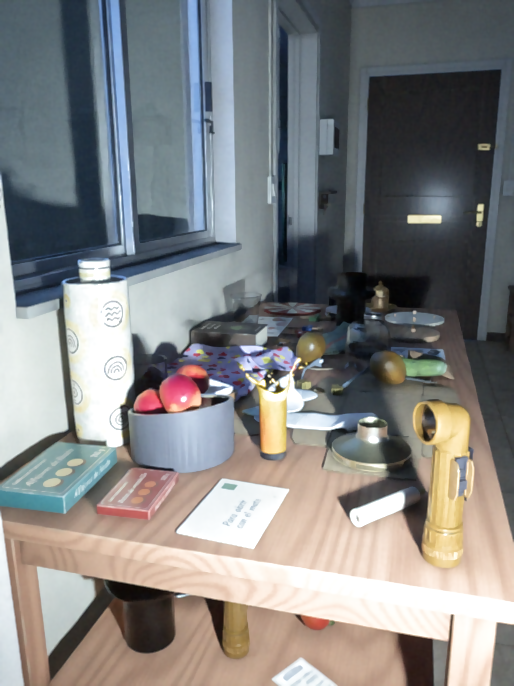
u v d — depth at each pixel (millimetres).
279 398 969
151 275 1395
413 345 1726
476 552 743
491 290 4720
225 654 1029
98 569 851
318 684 967
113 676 988
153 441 949
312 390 1338
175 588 822
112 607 1151
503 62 4292
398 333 1803
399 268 4865
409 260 4828
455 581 688
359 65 4563
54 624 1134
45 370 1055
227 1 1885
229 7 1888
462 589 674
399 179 4692
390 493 888
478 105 4413
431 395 1299
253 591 788
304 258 3600
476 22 4285
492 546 755
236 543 762
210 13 1908
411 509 844
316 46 3282
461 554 716
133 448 990
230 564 738
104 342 1003
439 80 4430
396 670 995
